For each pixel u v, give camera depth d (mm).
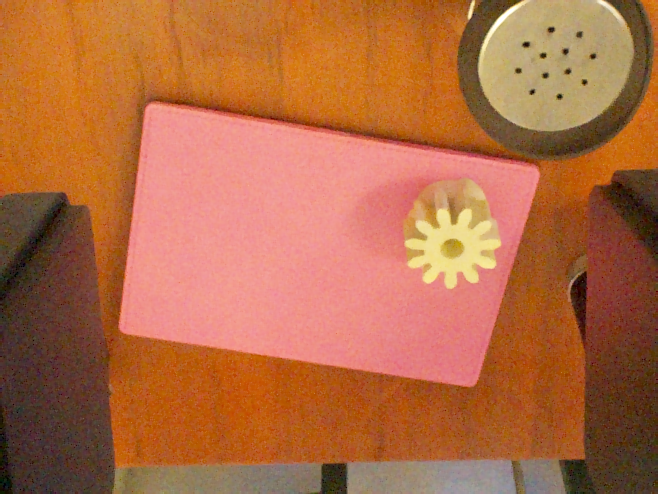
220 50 444
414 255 444
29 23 441
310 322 493
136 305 490
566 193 471
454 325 492
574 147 344
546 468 1847
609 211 113
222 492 1830
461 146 462
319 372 515
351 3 435
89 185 473
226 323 494
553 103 339
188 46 444
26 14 439
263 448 536
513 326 502
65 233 110
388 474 1848
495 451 534
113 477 128
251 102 454
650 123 456
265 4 436
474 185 457
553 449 533
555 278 490
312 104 454
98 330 123
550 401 520
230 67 448
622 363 110
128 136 462
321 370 515
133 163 468
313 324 493
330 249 476
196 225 471
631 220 107
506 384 516
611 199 113
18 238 105
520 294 494
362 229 471
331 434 531
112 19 439
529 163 459
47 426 100
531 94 338
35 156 467
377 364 502
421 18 437
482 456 536
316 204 466
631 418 108
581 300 462
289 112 456
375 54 444
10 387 89
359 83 450
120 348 511
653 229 105
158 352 511
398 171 458
